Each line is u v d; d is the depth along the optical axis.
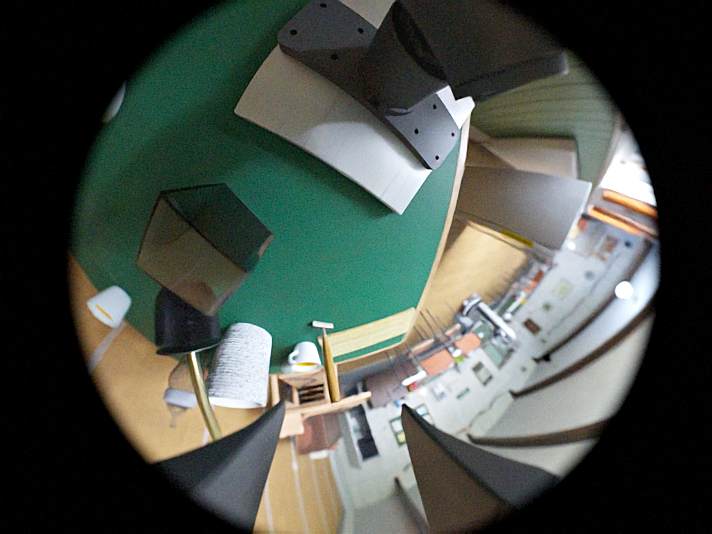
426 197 0.179
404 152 0.124
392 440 2.045
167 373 0.231
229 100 0.060
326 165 0.124
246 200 0.114
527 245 0.521
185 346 0.086
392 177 0.136
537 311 3.599
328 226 0.160
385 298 0.268
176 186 0.075
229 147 0.083
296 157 0.111
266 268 0.159
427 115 0.099
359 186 0.146
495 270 2.342
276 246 0.150
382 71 0.052
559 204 0.360
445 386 3.075
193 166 0.075
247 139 0.086
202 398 0.075
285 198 0.128
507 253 2.187
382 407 2.760
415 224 0.198
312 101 0.078
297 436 0.649
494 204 0.702
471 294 2.424
